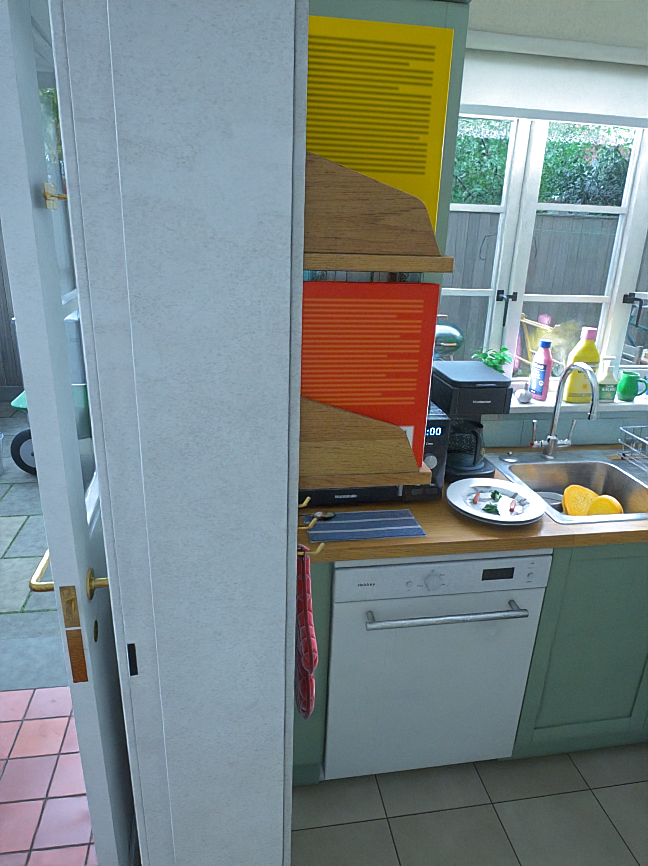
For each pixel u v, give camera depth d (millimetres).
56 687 2141
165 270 654
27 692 2113
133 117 598
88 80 590
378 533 1481
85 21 572
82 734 1024
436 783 1822
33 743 1908
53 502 868
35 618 2505
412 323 828
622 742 1973
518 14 1628
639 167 1987
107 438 722
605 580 1625
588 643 1699
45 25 819
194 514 764
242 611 828
